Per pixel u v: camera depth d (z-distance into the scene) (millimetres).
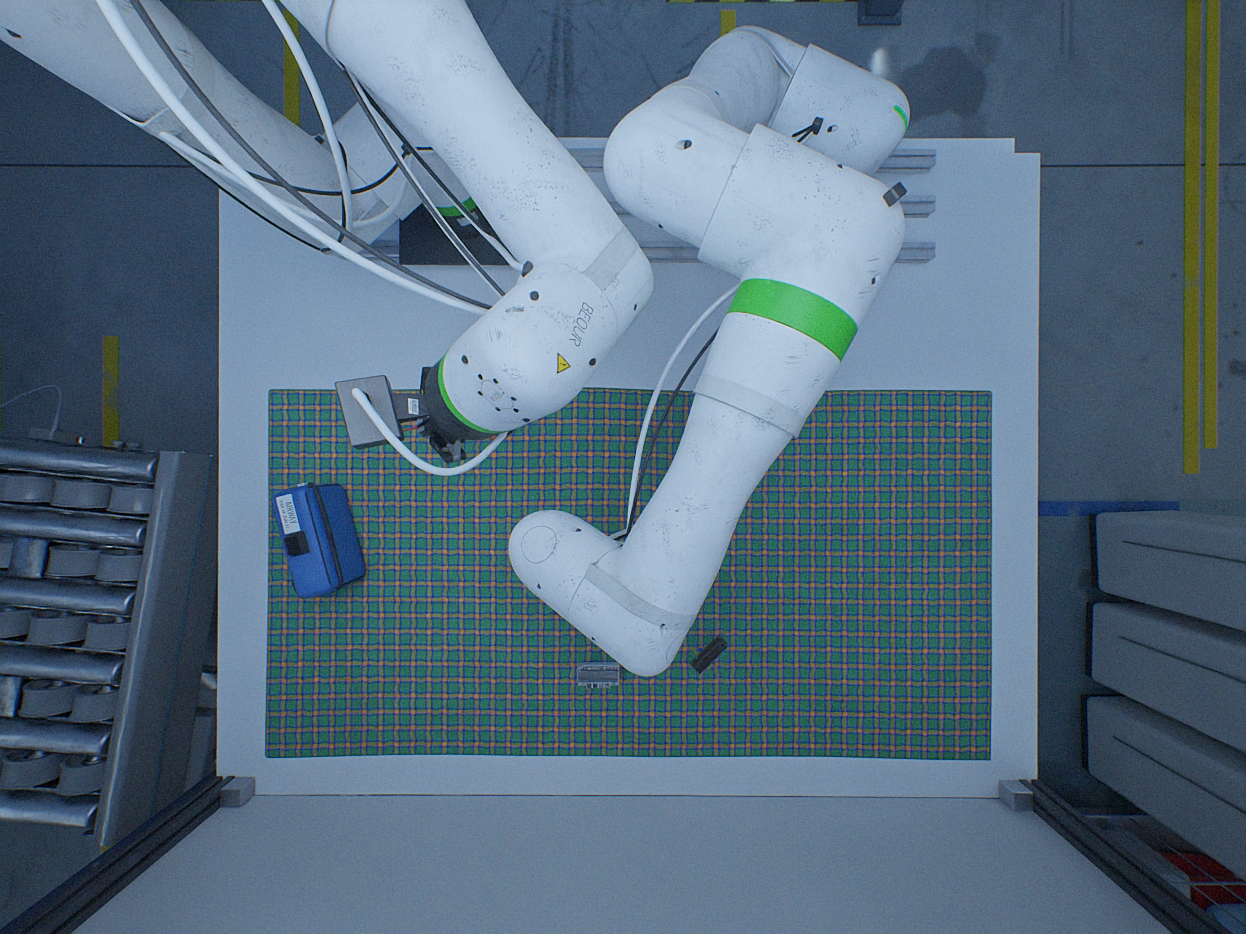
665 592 449
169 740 1157
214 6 1838
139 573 1082
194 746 1222
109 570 1079
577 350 385
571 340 379
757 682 928
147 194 1838
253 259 929
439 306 929
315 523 815
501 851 797
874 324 929
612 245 424
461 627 928
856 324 426
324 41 353
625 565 471
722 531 455
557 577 498
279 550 928
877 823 862
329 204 615
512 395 372
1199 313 1838
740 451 434
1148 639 1608
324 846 807
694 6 1838
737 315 436
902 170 919
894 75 1838
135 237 1838
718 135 405
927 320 929
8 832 1838
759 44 602
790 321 407
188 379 1838
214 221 1838
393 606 928
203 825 853
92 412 1838
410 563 928
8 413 1838
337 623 928
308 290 929
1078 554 1838
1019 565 929
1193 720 1477
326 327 929
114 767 1054
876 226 398
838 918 684
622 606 461
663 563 448
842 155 677
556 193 398
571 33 1838
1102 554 1780
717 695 928
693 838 825
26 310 1838
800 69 640
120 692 1064
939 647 928
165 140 433
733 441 433
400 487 928
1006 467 929
